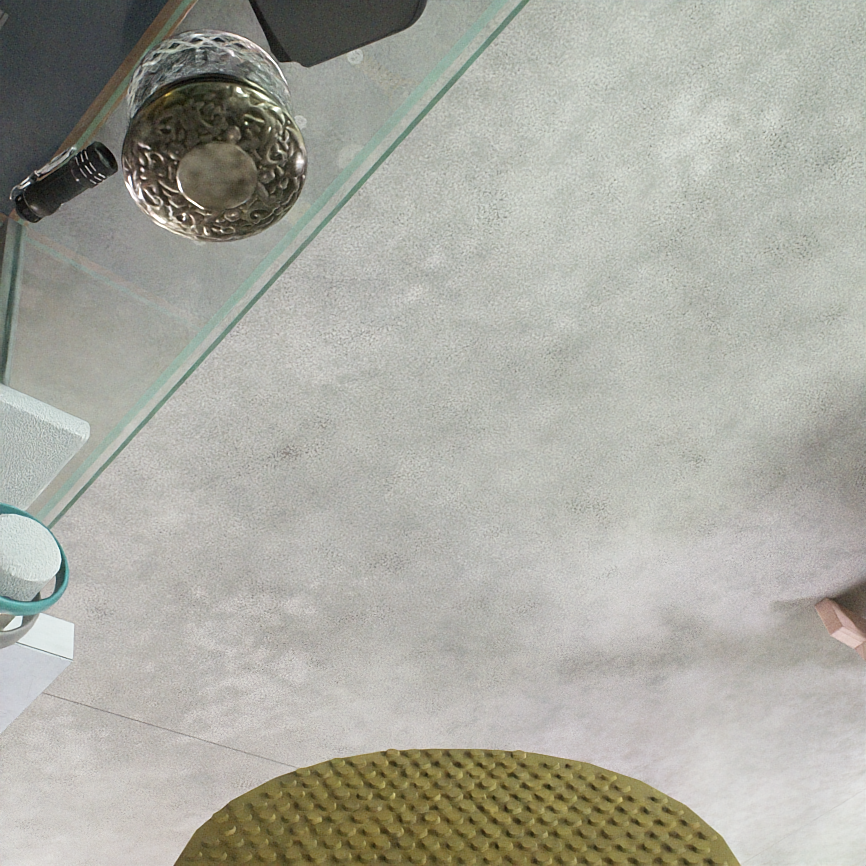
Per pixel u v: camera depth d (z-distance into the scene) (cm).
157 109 55.3
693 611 264.3
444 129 170.3
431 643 253.9
